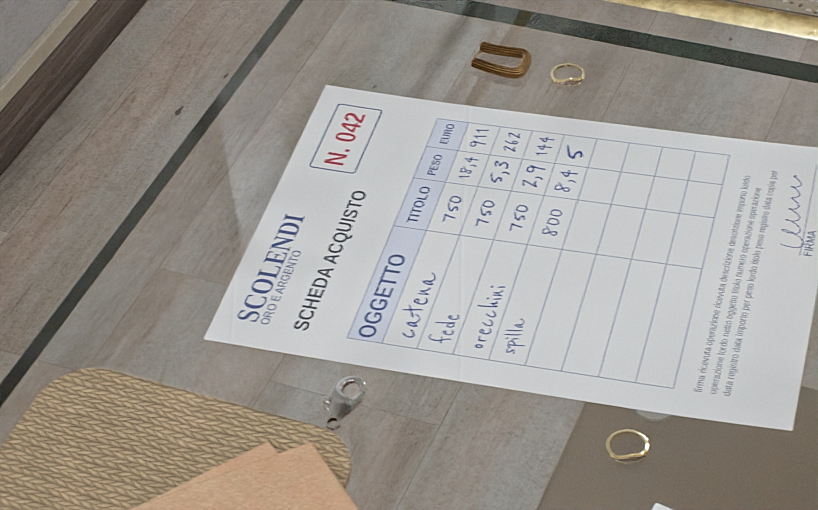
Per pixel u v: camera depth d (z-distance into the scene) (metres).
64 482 0.911
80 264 2.154
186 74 2.396
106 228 2.195
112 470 0.915
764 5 2.422
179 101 2.358
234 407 0.939
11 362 2.048
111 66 2.419
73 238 2.187
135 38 2.459
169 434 0.929
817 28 2.376
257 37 2.443
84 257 2.162
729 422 0.916
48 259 2.163
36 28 2.298
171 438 0.927
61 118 2.348
